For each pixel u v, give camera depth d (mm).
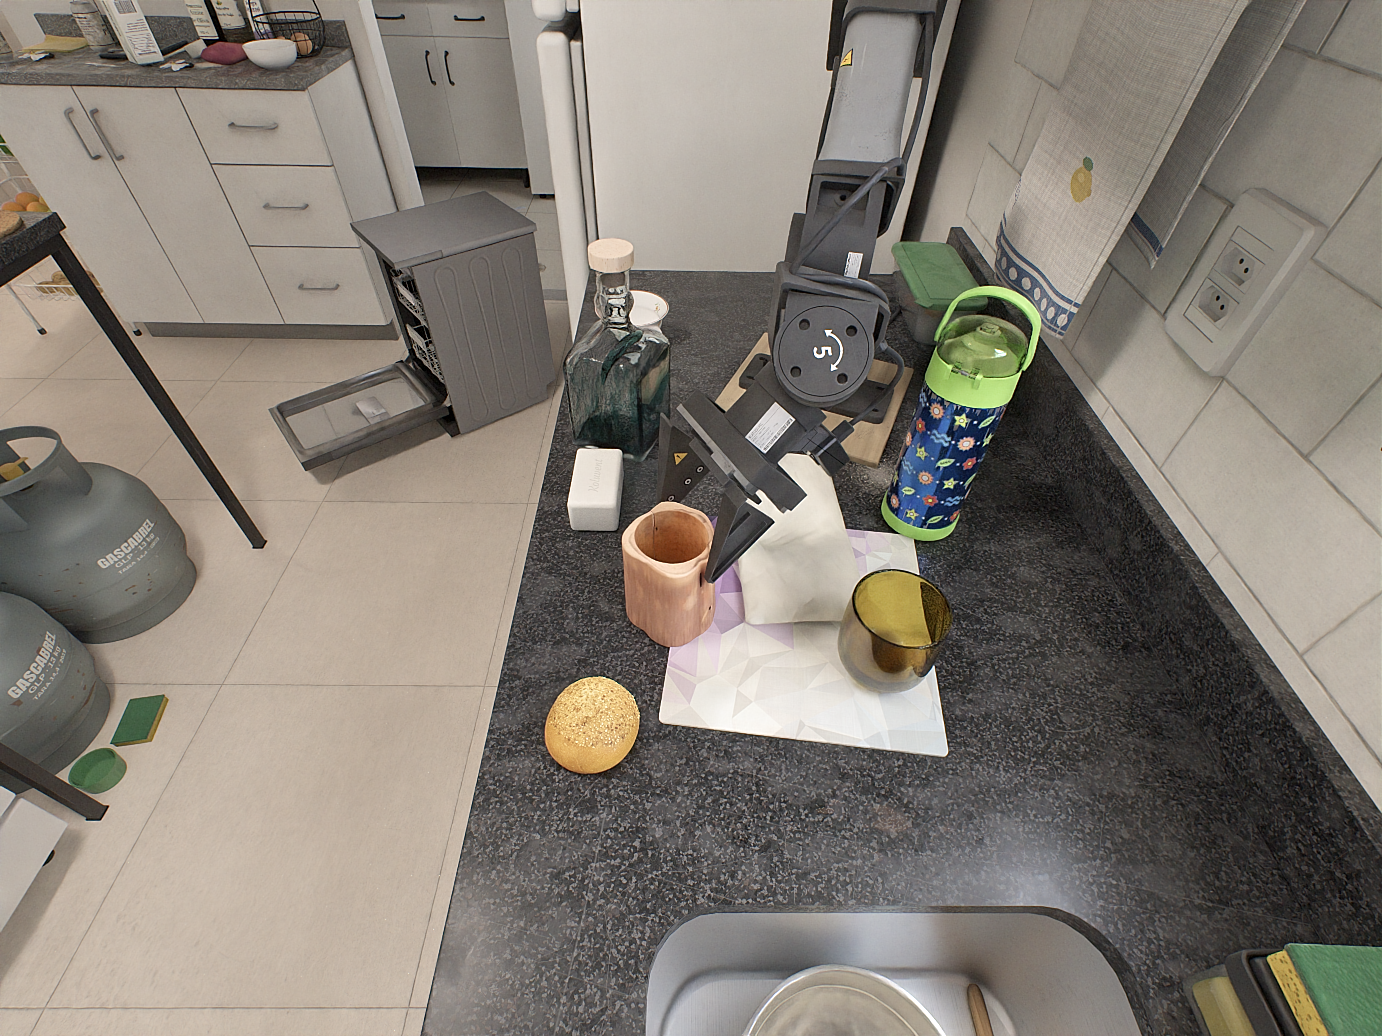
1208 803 494
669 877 451
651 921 433
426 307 1850
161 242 2237
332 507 1944
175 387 2344
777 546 649
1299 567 468
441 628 1655
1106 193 563
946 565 652
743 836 471
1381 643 413
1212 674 521
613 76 1005
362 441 1960
